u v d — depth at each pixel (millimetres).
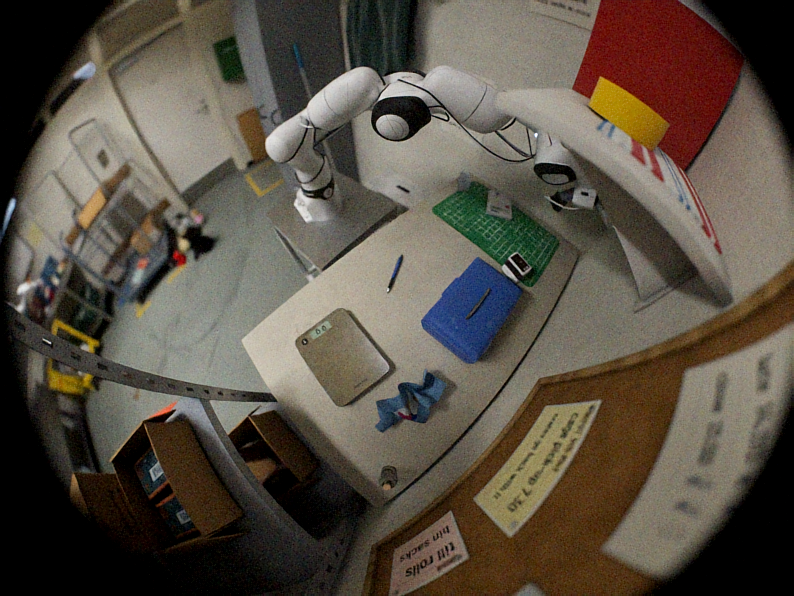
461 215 796
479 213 806
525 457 208
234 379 1107
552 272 696
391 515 312
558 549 57
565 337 425
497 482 203
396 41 581
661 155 163
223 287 1416
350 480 394
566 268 707
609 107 153
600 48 164
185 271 1467
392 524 272
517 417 318
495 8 340
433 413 489
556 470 145
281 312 599
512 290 566
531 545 78
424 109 362
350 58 789
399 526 253
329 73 913
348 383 502
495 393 512
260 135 2003
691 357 83
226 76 1154
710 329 70
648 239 173
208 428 258
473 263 605
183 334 1198
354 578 130
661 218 103
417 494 344
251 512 190
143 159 1035
